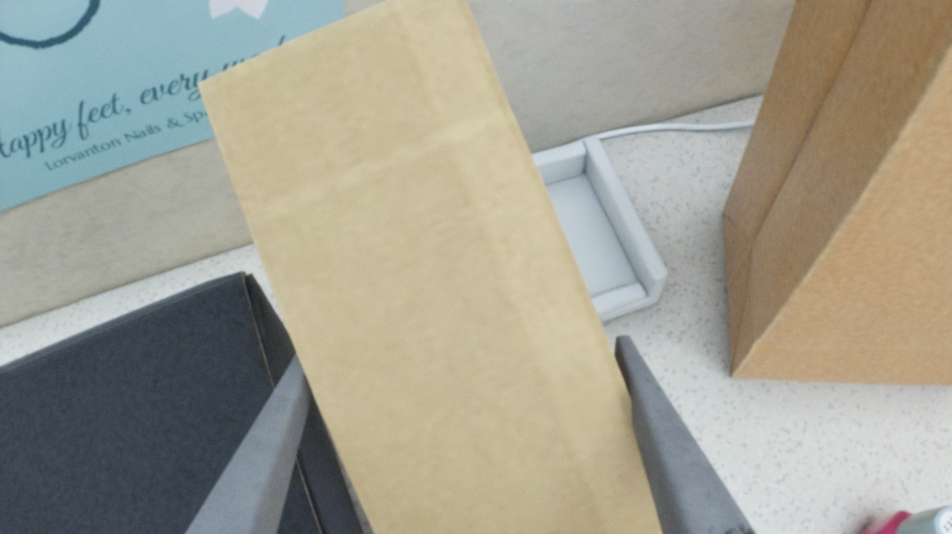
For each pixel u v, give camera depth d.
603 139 0.468
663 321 0.405
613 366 0.176
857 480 0.352
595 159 0.415
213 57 0.318
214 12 0.297
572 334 0.176
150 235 0.410
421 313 0.176
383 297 0.176
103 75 0.302
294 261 0.177
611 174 0.409
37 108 0.301
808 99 0.280
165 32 0.296
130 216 0.390
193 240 0.428
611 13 0.377
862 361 0.348
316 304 0.176
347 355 0.176
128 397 0.291
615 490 0.175
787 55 0.304
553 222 0.177
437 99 0.177
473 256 0.176
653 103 0.458
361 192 0.177
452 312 0.176
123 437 0.282
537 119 0.437
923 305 0.289
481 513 0.174
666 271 0.378
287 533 0.262
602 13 0.375
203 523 0.128
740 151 0.458
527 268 0.176
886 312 0.298
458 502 0.174
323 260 0.176
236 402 0.288
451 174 0.177
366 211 0.177
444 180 0.177
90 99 0.310
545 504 0.174
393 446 0.175
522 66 0.393
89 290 0.433
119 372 0.297
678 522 0.133
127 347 0.303
